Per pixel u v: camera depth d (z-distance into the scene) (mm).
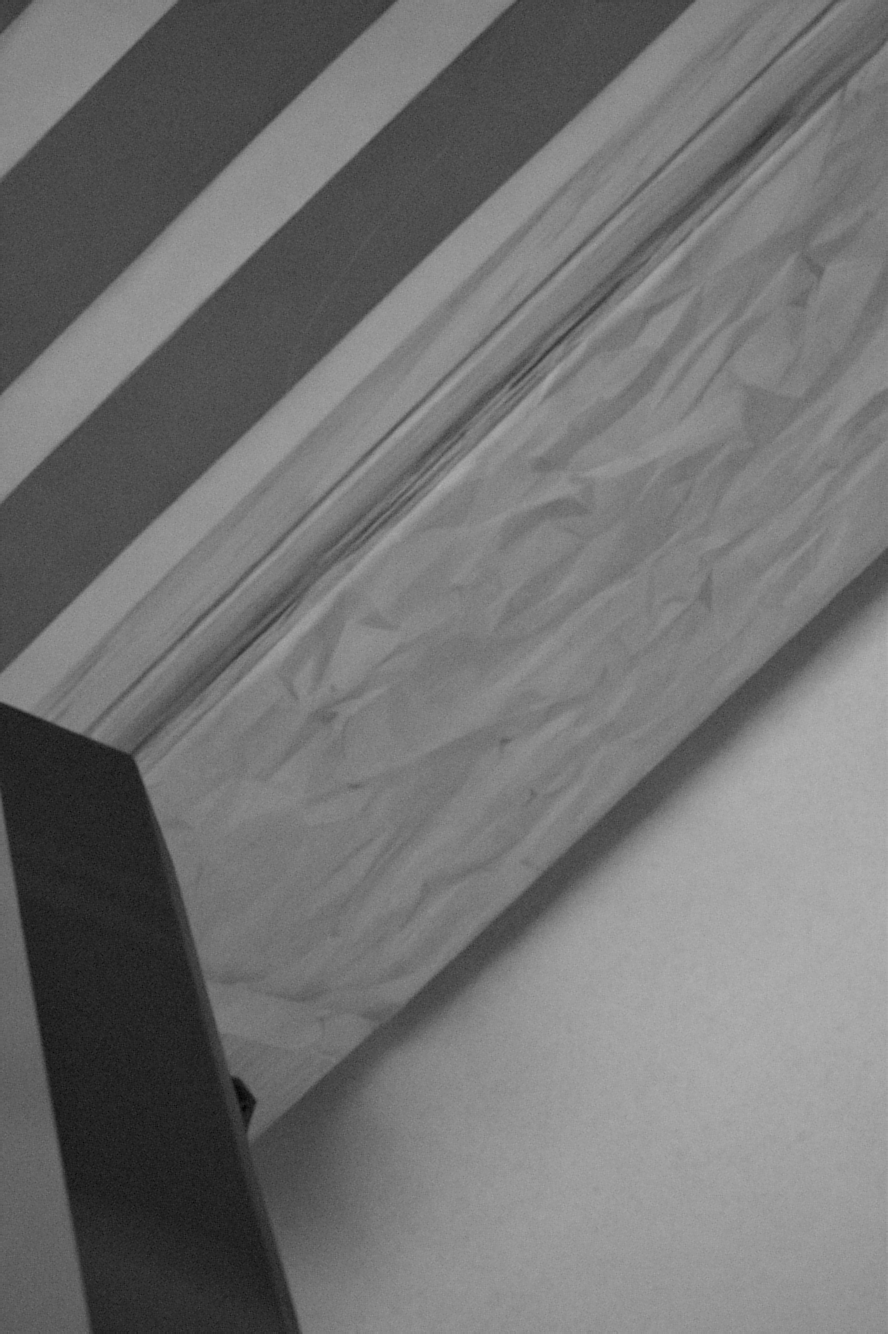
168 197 576
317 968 891
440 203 636
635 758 925
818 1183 971
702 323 742
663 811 1021
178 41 543
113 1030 57
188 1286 50
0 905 60
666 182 693
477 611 782
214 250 599
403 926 908
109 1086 55
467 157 629
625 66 640
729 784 1014
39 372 593
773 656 1017
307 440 680
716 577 862
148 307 599
